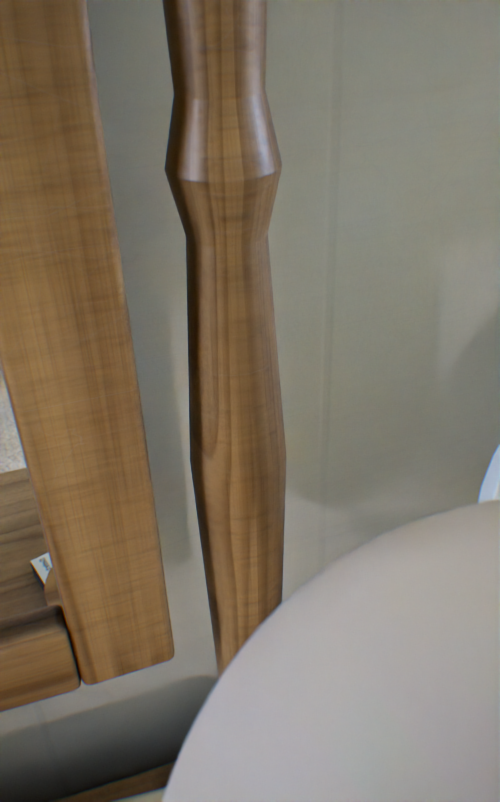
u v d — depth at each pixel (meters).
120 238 0.317
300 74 0.308
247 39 0.212
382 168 0.344
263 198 0.237
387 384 0.416
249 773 0.070
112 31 0.274
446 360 0.422
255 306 0.258
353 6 0.301
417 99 0.332
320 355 0.388
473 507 0.086
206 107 0.220
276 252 0.347
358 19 0.304
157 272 0.331
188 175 0.229
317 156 0.330
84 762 0.499
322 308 0.373
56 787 0.504
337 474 0.439
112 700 0.474
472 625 0.068
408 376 0.418
